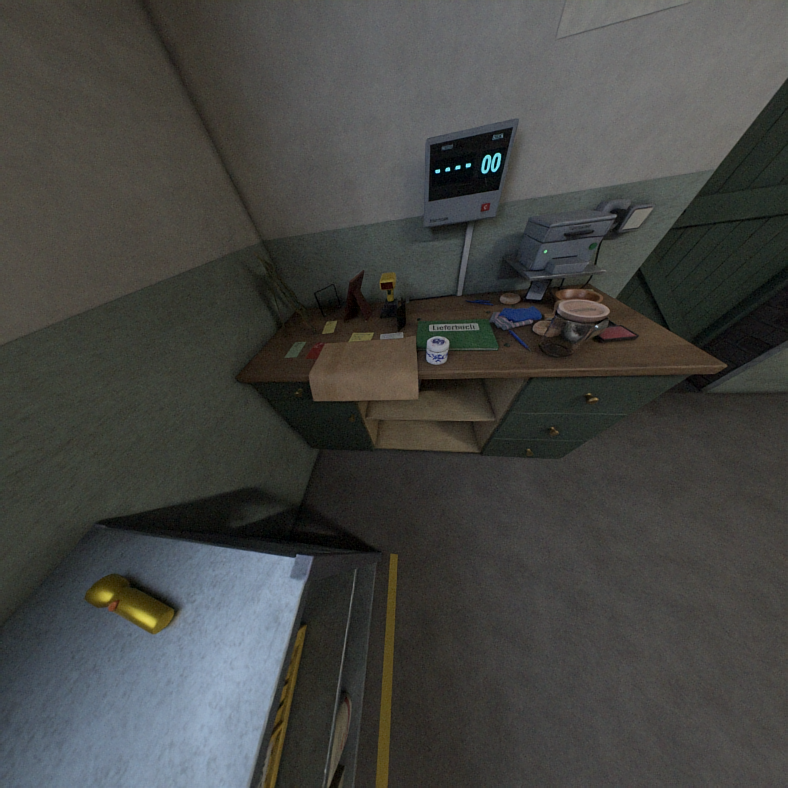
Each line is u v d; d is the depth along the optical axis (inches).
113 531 15.77
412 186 28.55
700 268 42.03
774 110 27.56
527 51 20.22
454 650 29.81
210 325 26.65
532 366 23.29
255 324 34.16
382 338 31.89
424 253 34.75
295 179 29.20
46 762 9.05
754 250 38.98
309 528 43.40
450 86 22.16
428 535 39.81
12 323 13.59
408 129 24.72
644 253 31.73
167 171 22.18
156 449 21.02
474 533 39.07
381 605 34.00
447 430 50.54
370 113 24.08
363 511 44.31
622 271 33.89
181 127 23.55
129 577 13.52
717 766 22.12
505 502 41.97
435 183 25.83
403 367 25.86
